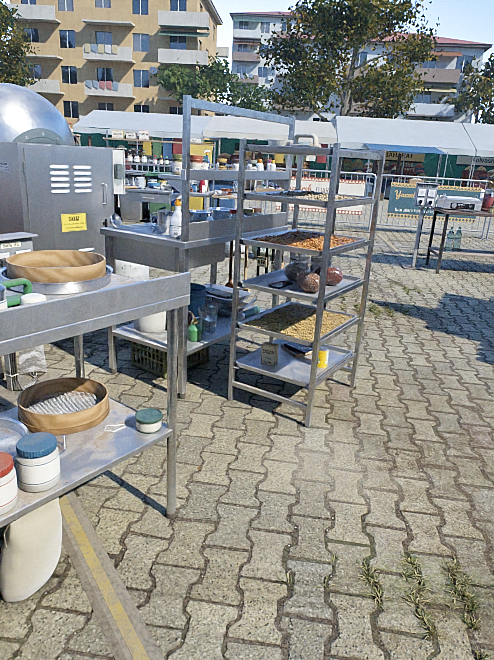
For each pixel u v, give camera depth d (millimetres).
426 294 5411
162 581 1600
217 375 3115
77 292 1548
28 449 1366
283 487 2094
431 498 2085
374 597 1593
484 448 2481
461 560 1760
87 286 1564
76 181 3566
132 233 2665
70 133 3888
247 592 1579
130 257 2773
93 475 1509
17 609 1474
